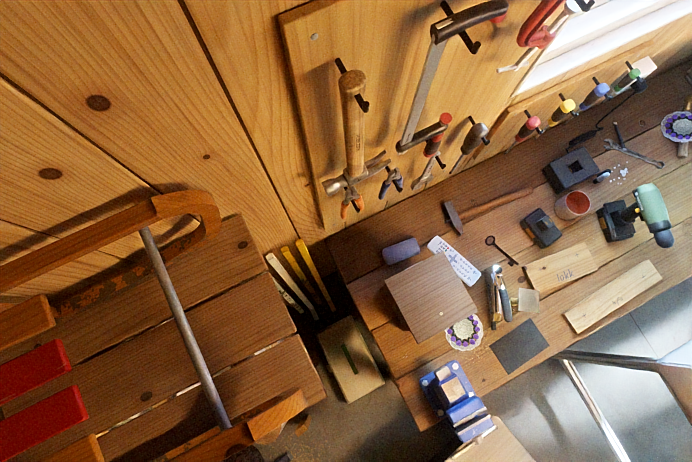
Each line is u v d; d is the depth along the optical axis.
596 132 1.436
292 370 0.723
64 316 0.713
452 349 1.282
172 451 0.667
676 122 1.454
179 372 0.717
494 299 1.254
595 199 1.402
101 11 0.313
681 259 1.363
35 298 0.513
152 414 0.701
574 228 1.378
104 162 0.476
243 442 0.478
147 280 0.749
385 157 0.871
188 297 0.746
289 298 1.620
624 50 1.051
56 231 0.559
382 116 0.679
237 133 0.552
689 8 1.004
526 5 0.574
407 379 1.258
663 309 2.208
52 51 0.323
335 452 2.013
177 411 0.703
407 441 2.032
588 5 0.495
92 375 0.713
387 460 2.011
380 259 1.338
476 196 1.394
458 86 0.716
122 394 0.707
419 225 1.366
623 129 1.463
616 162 1.435
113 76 0.372
